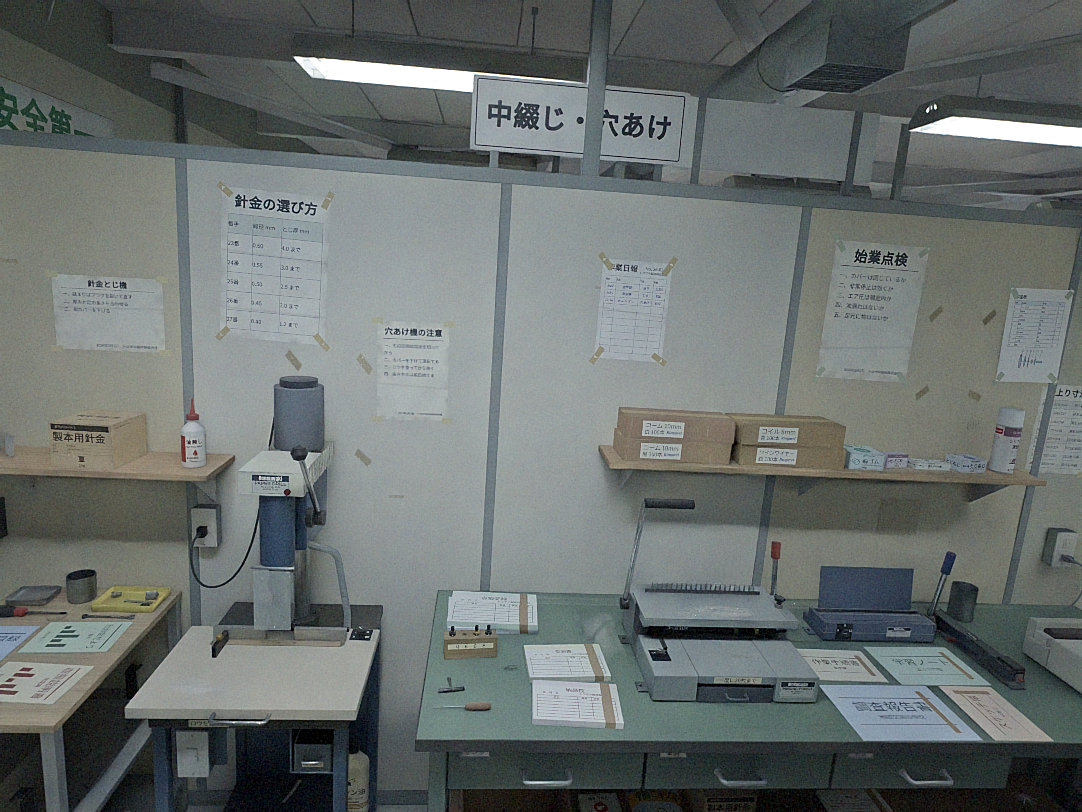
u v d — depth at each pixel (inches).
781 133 78.59
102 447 70.27
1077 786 94.25
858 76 76.48
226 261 74.82
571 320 79.14
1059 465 87.61
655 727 61.06
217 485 79.74
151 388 76.99
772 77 90.30
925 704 67.08
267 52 143.66
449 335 78.39
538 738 58.60
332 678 63.77
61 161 71.71
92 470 70.33
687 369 81.36
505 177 75.46
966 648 77.97
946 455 82.74
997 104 128.26
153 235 73.83
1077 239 81.92
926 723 64.10
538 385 80.35
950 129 139.11
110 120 140.98
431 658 69.43
